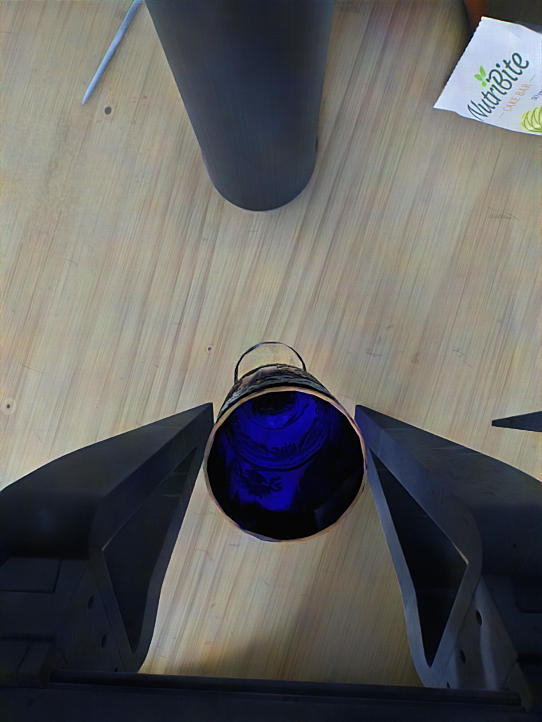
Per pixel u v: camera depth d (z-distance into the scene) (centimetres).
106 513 7.4
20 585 6.6
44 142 32.2
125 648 8.6
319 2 14.4
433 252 30.5
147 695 5.4
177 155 31.7
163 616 30.8
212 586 30.7
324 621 30.3
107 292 31.7
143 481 8.9
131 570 9.9
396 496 11.4
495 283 30.3
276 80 16.7
